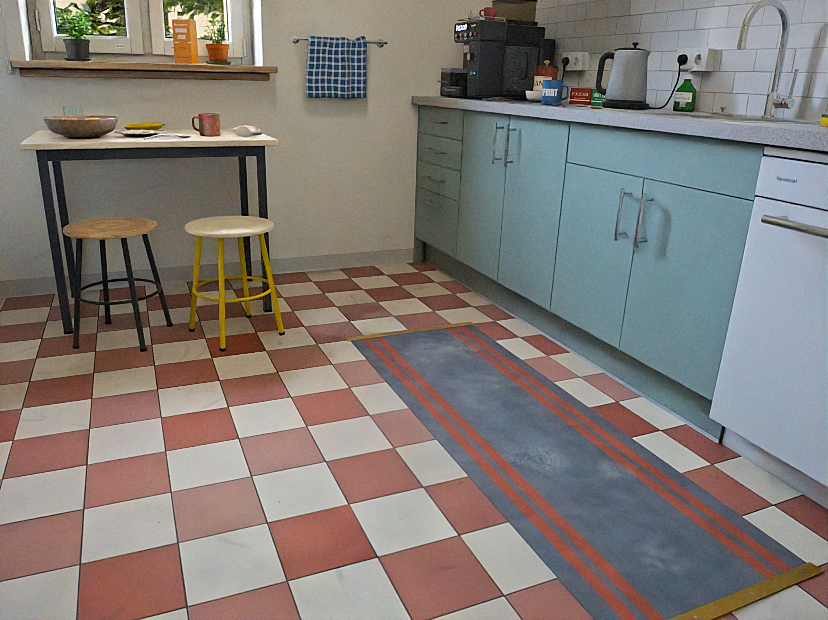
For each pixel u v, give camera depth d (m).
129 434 1.825
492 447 1.817
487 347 2.506
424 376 2.243
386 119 3.345
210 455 1.740
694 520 1.527
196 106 2.961
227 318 2.733
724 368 1.736
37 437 1.790
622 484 1.663
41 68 2.710
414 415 1.987
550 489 1.634
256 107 3.069
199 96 2.952
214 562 1.353
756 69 2.173
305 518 1.503
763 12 2.122
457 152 3.041
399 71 3.289
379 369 2.286
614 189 2.079
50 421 1.876
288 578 1.318
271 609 1.238
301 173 3.260
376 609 1.247
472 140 2.897
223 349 2.394
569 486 1.649
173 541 1.410
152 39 2.987
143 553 1.370
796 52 2.033
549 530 1.481
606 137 2.086
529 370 2.316
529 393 2.143
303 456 1.751
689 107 2.334
